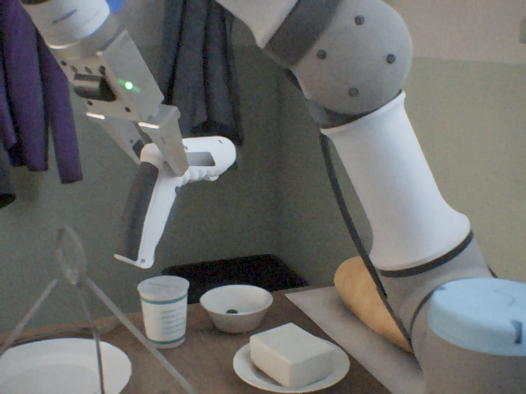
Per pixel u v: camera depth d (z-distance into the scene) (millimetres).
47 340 925
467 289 484
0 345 951
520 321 433
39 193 1651
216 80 1556
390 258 558
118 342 961
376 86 424
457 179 1067
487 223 1006
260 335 868
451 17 1041
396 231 552
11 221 1645
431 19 1092
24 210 1649
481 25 976
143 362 903
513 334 427
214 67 1552
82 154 1664
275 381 841
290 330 881
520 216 936
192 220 1802
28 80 1395
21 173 1626
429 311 479
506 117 943
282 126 1780
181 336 945
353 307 1005
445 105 1078
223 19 1556
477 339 435
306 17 412
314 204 1626
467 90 1021
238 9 432
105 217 1721
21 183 1632
